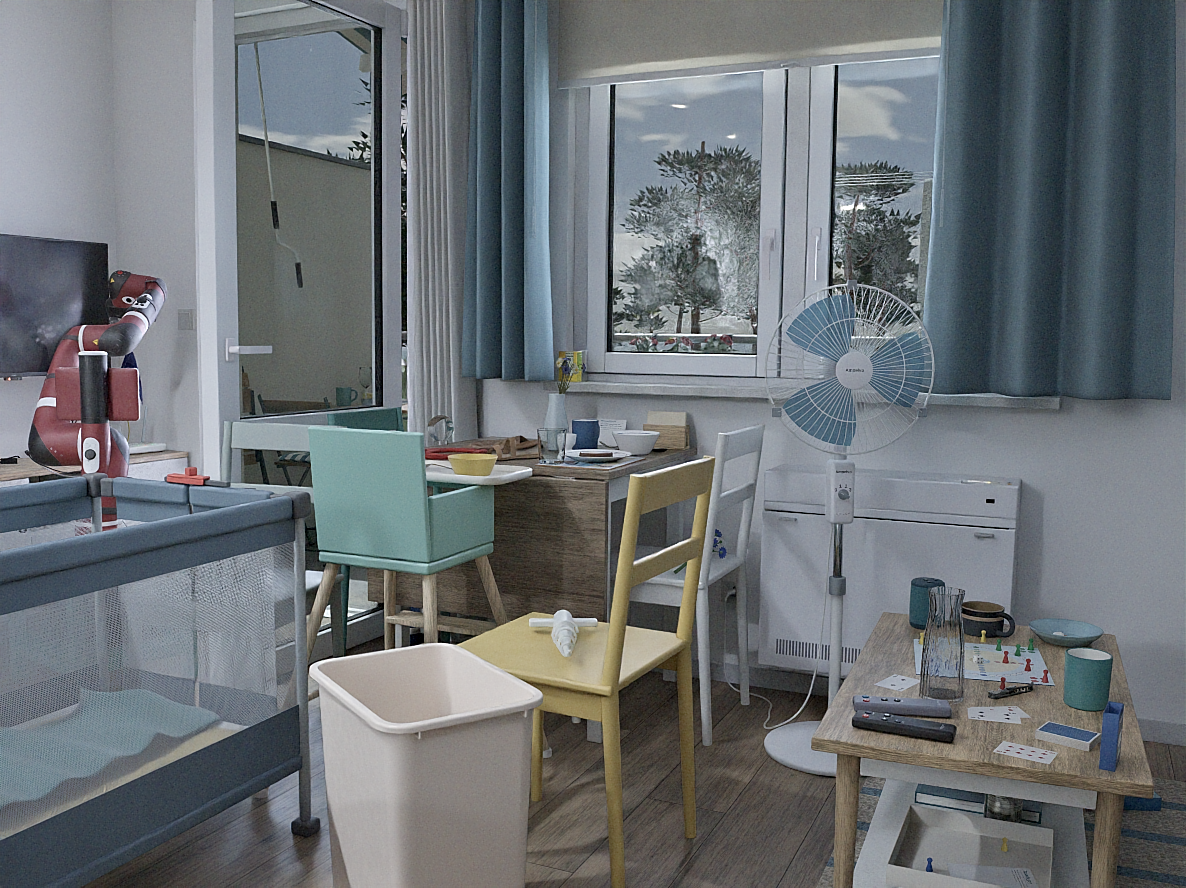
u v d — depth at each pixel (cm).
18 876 169.2
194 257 423.7
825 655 310.0
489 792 176.4
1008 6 285.2
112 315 391.5
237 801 214.3
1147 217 274.9
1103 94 261.7
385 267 378.8
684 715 234.1
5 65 389.4
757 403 333.7
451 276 355.8
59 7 408.6
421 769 168.9
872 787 263.1
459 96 353.2
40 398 337.3
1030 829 201.8
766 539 314.3
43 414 333.0
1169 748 288.7
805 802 255.2
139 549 188.2
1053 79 273.7
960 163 278.3
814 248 319.6
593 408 357.1
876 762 179.2
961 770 168.8
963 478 300.9
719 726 305.3
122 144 434.9
